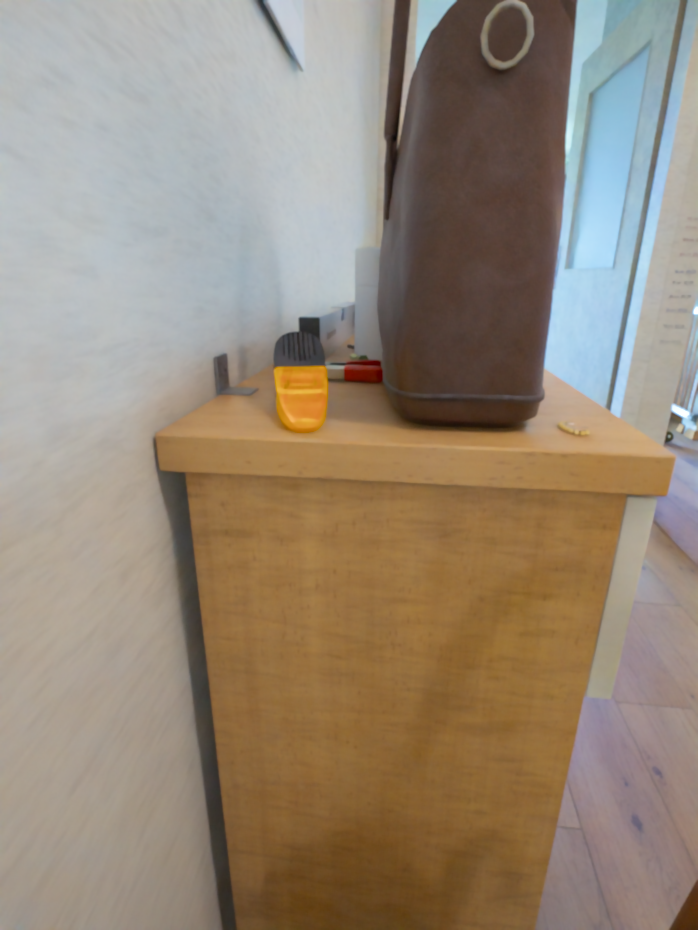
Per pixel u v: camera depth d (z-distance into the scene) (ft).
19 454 0.656
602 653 1.062
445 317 0.923
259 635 1.141
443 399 0.973
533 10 0.797
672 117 5.789
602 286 7.514
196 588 1.249
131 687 0.962
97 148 0.786
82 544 0.794
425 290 0.917
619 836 2.983
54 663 0.742
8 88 0.612
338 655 1.134
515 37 0.808
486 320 0.921
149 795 1.054
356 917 1.443
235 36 1.338
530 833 1.253
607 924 2.574
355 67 3.736
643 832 3.006
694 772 3.377
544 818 1.231
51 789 0.748
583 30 11.387
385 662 1.126
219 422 1.063
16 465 0.652
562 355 9.049
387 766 1.232
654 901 2.671
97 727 0.857
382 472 0.959
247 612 1.123
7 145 0.614
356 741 1.215
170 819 1.161
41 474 0.697
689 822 3.064
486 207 0.872
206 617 1.140
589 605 1.020
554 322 9.490
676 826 3.040
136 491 0.947
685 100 5.610
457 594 1.046
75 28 0.724
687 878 2.776
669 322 6.400
